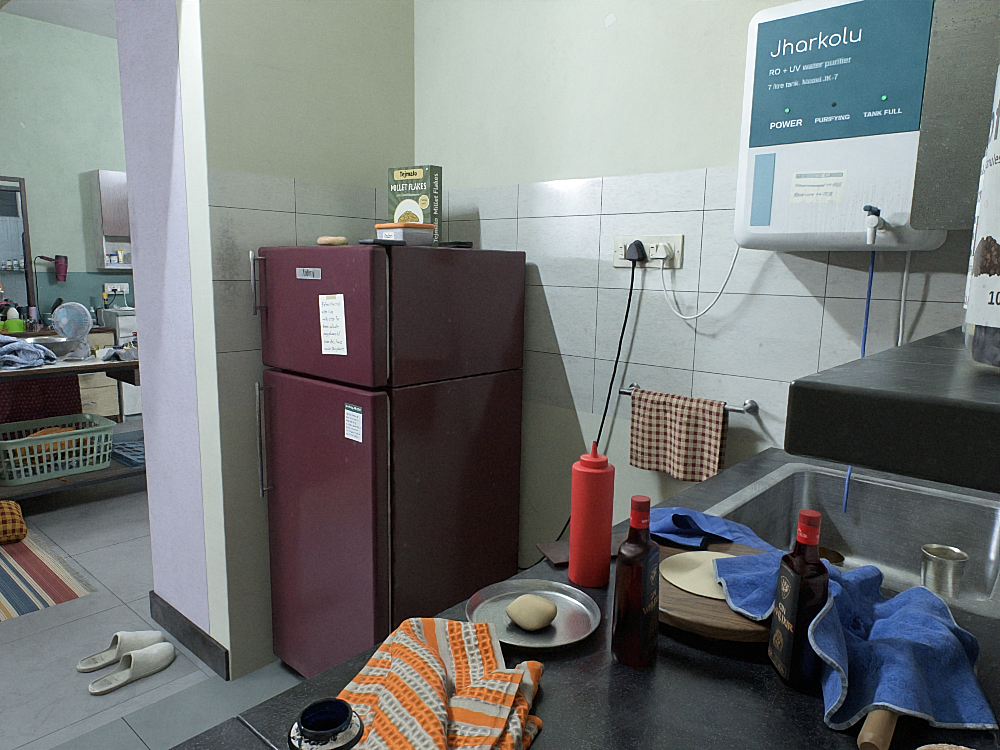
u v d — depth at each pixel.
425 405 1.777
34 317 4.998
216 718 1.882
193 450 2.051
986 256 0.182
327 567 1.857
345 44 2.079
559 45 1.898
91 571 2.753
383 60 2.190
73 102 5.130
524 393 2.121
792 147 1.317
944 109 0.774
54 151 5.077
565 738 0.602
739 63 1.578
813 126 1.286
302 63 1.980
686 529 0.945
